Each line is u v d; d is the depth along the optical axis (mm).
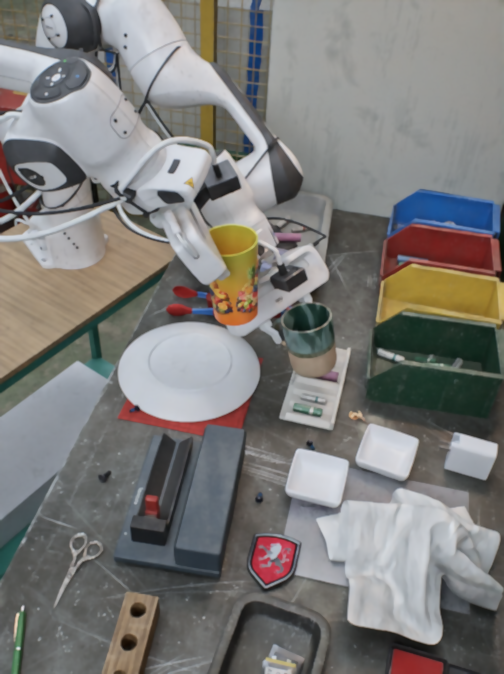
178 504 1028
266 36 2707
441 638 917
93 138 752
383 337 1299
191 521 952
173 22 1149
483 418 1208
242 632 905
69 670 866
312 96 1580
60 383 2059
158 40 1126
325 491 1069
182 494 1041
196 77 1143
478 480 1109
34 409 1980
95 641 894
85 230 1629
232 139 3002
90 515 1031
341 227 1632
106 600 935
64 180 808
